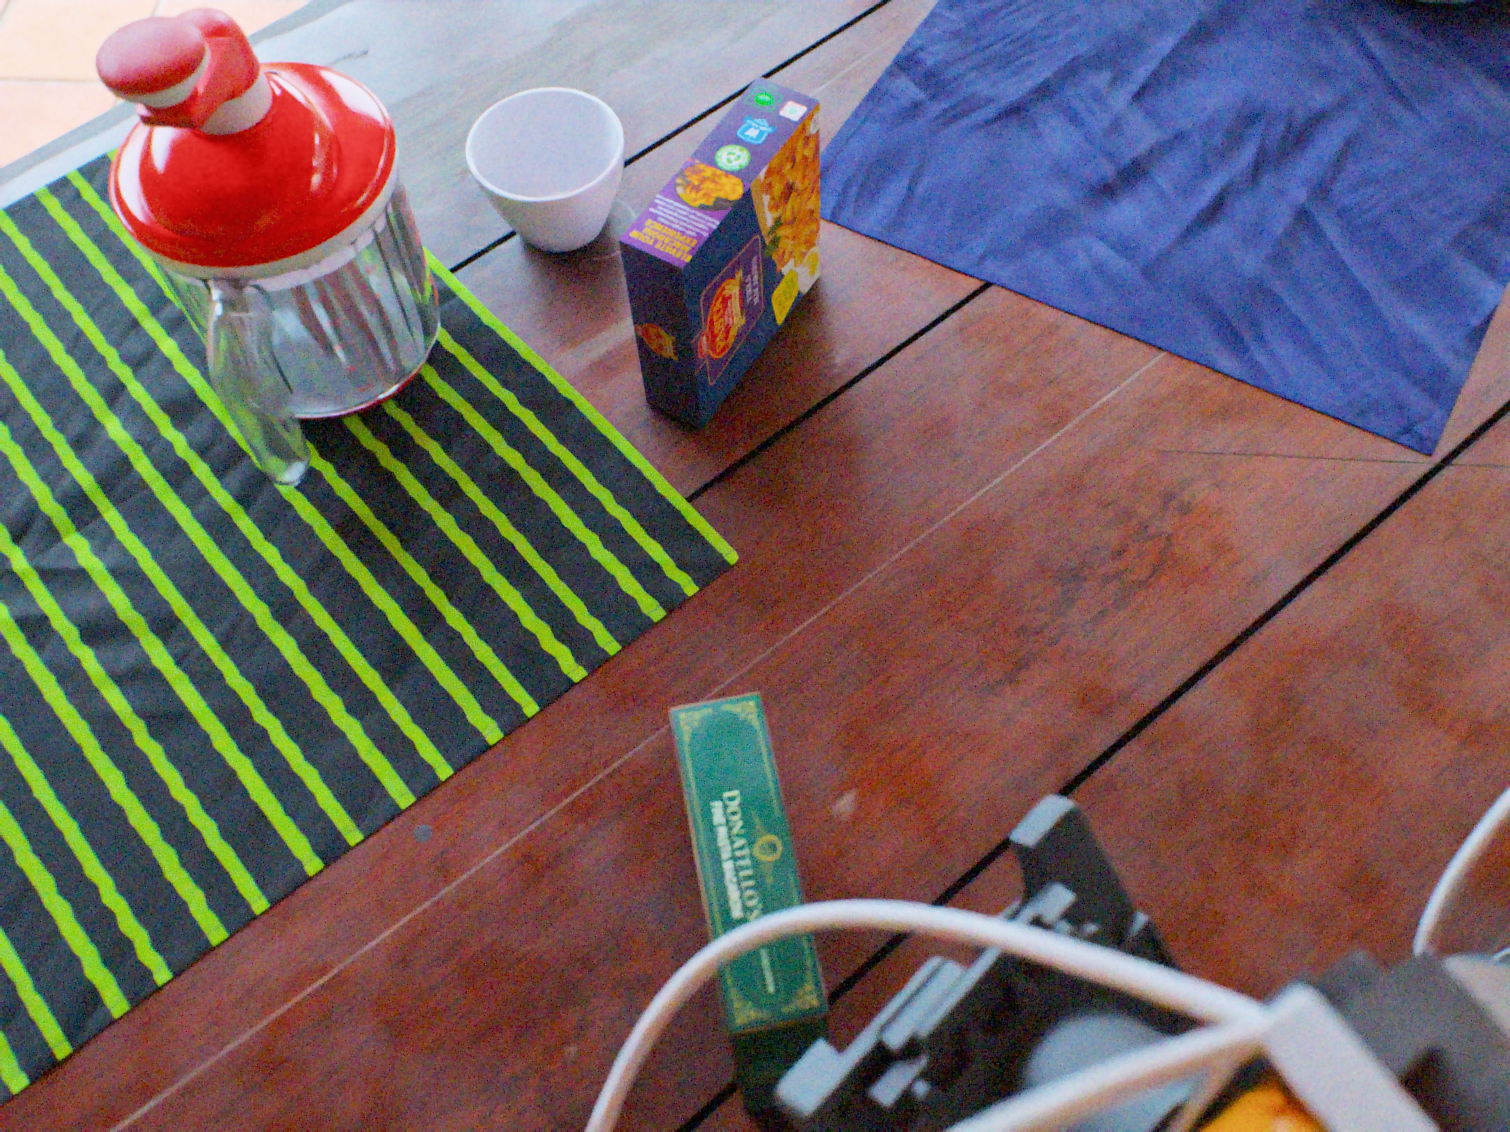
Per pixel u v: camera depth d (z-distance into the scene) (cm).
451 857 70.4
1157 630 75.2
